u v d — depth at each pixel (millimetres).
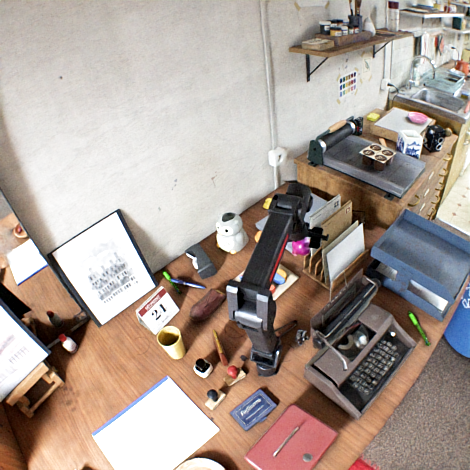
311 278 1170
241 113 1230
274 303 648
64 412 864
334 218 1048
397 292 1054
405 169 1382
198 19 904
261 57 1157
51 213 880
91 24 699
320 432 709
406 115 1753
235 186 1401
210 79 1056
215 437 794
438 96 2076
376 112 1944
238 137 1280
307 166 1552
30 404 881
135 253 1128
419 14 1531
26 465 758
